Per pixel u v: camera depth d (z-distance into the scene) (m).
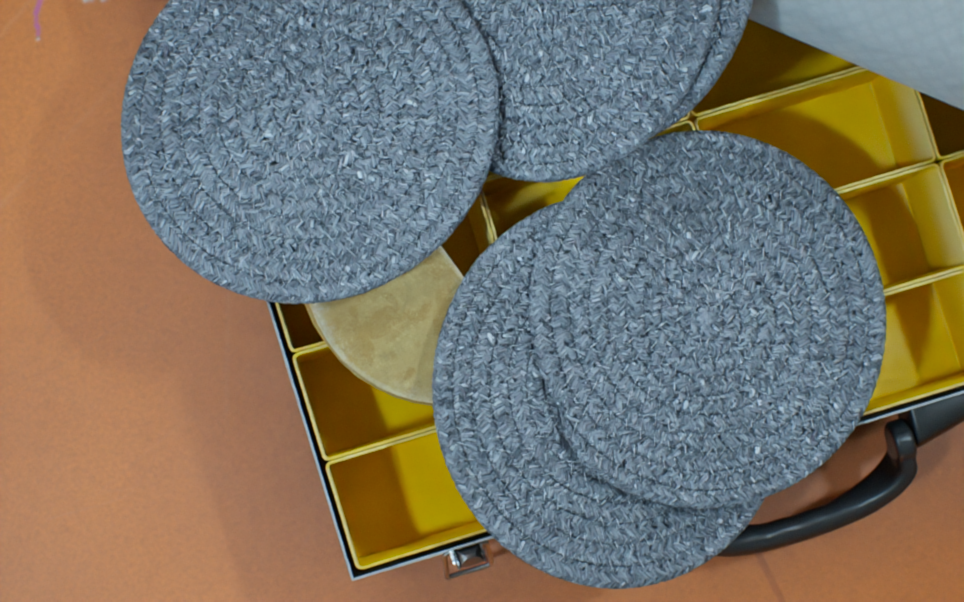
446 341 1.092
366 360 1.107
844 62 1.222
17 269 1.232
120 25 1.236
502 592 1.228
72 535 1.229
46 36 1.236
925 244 1.214
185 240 1.101
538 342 1.099
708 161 1.133
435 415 1.089
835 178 1.218
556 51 1.088
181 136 1.114
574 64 1.083
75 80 1.235
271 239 1.097
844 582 1.228
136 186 1.110
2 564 1.228
